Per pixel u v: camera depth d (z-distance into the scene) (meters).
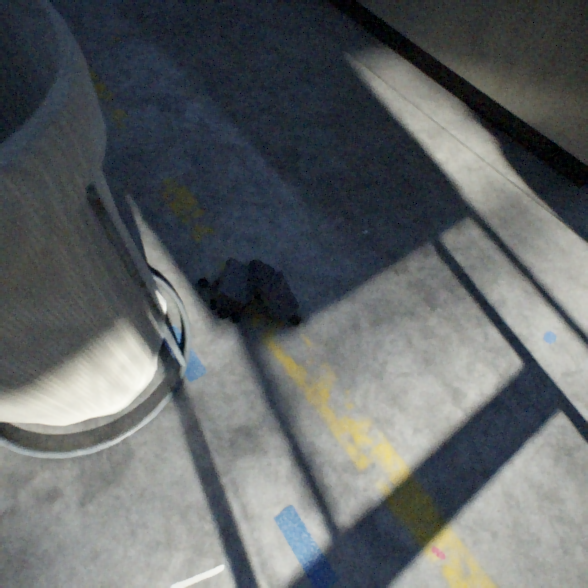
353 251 1.047
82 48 1.388
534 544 0.739
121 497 0.719
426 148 1.284
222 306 0.932
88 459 0.745
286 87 1.383
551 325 0.984
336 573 0.689
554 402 0.883
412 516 0.744
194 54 1.433
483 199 1.188
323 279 0.995
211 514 0.717
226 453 0.771
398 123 1.337
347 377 0.871
